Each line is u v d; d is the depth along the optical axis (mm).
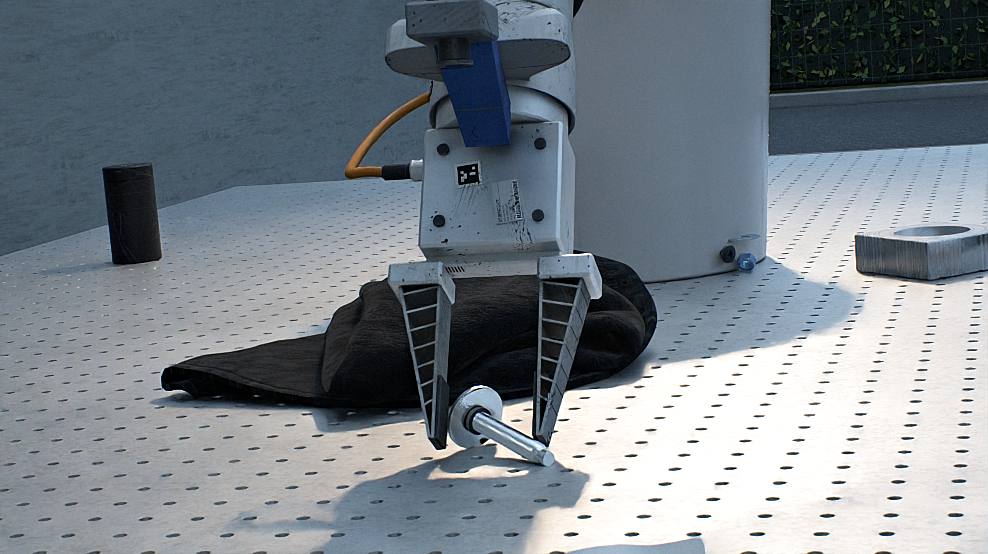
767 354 1095
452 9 846
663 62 1357
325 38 3152
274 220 2036
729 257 1399
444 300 931
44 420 1076
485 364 1049
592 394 1025
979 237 1320
